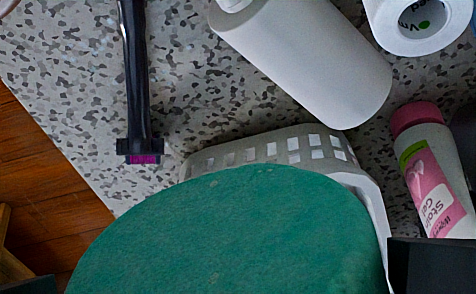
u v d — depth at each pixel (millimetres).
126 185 465
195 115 415
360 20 365
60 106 400
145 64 365
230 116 418
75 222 2033
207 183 156
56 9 345
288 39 307
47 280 127
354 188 480
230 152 422
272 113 419
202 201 150
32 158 1786
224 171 159
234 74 390
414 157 392
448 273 104
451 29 278
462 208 353
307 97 340
